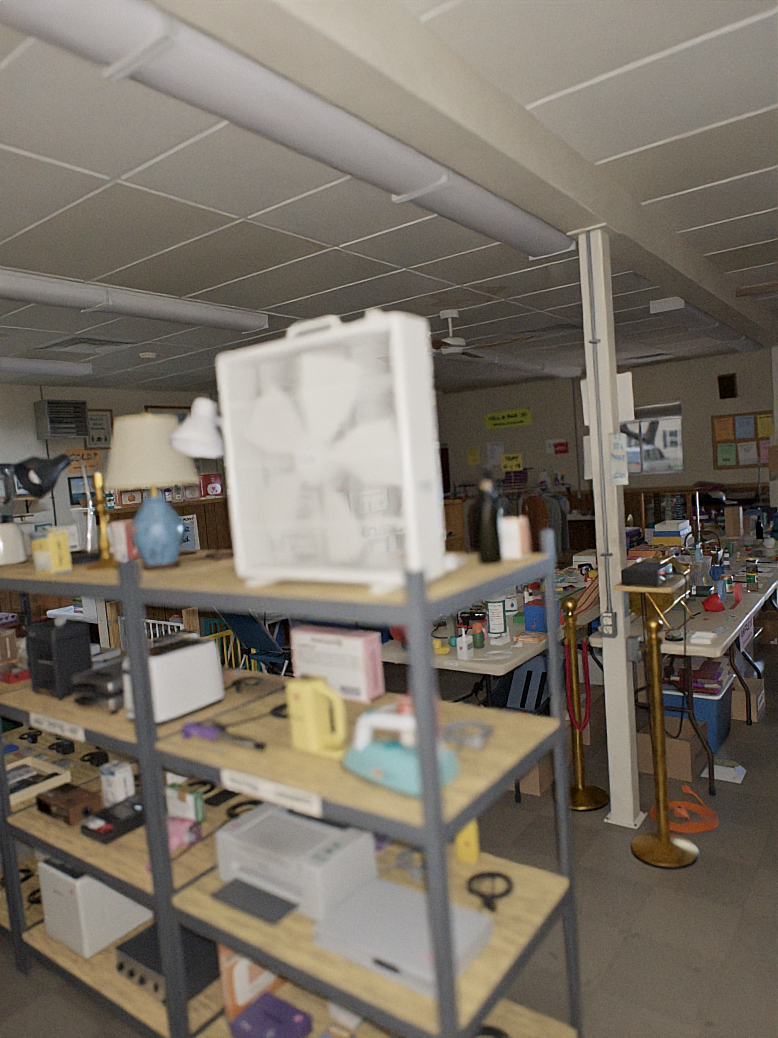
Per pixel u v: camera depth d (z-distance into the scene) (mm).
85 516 5013
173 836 2066
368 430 1416
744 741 3844
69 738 3115
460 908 1635
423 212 3117
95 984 2143
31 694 2359
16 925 2427
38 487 2359
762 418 8938
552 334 6511
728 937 2330
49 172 2429
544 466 10770
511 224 3101
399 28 1687
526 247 3457
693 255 4006
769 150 2716
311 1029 1889
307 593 1450
